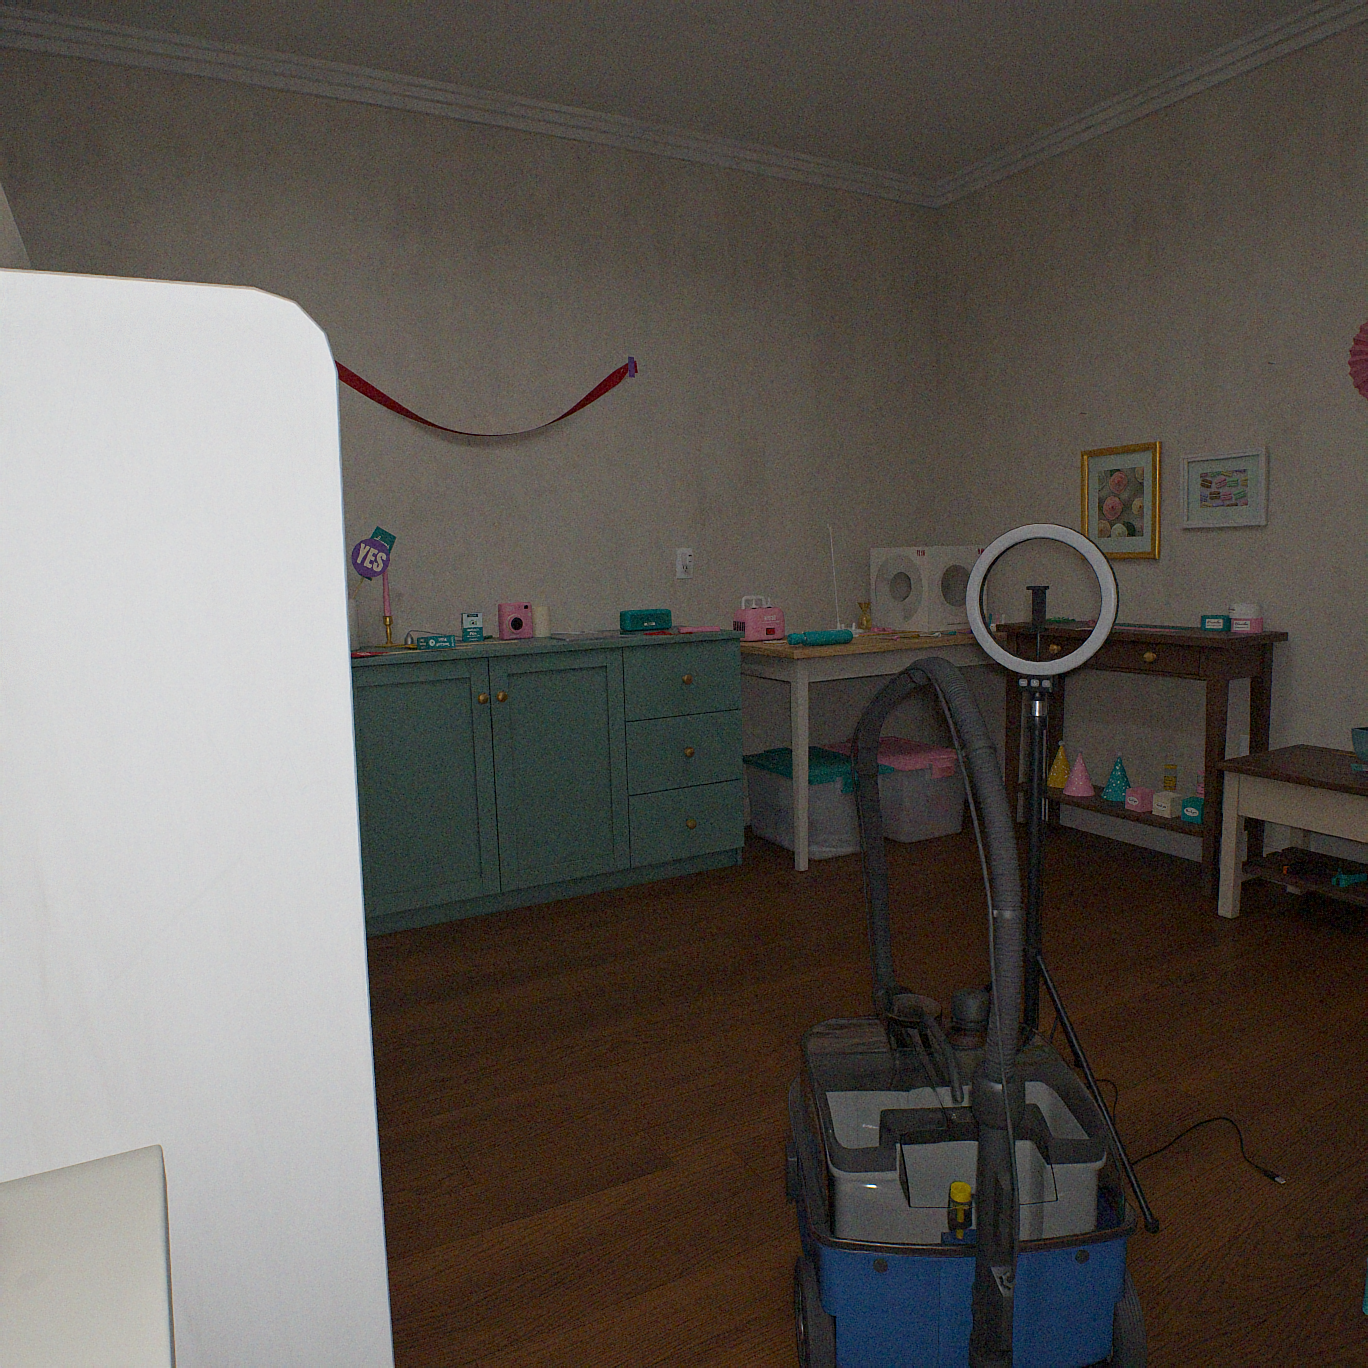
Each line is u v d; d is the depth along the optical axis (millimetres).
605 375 3494
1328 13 2661
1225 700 2895
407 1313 1394
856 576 4112
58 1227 473
